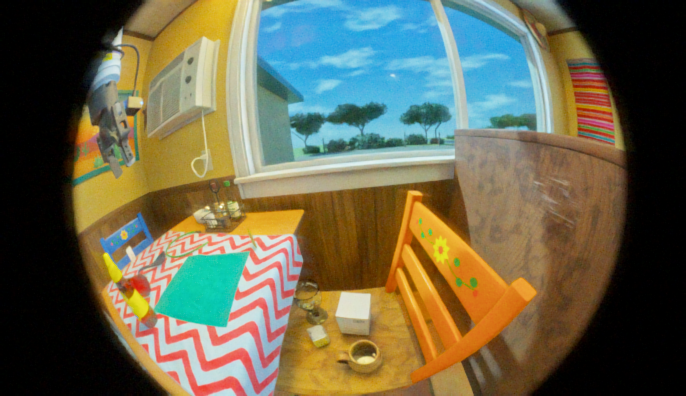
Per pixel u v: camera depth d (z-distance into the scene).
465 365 0.315
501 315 0.099
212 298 0.217
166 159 0.629
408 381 0.196
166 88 0.394
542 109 0.616
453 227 0.668
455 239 0.247
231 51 0.487
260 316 0.210
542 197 0.215
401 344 0.323
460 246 0.229
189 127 0.592
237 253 0.385
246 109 0.632
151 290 0.149
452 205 0.675
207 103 0.525
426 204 0.744
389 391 0.318
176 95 0.443
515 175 0.309
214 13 0.369
